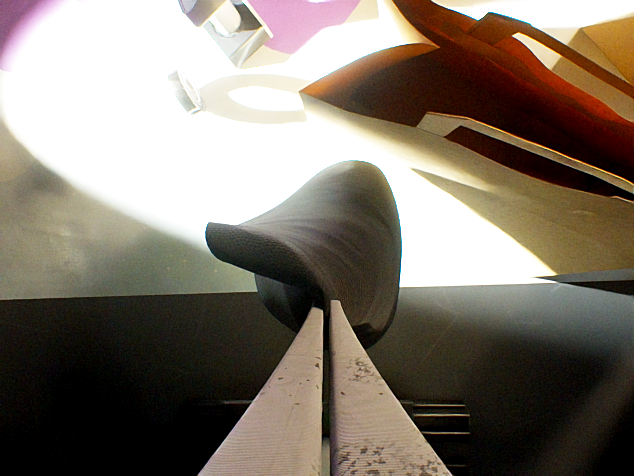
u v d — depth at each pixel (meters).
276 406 0.096
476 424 0.575
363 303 0.189
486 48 0.322
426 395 0.577
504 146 0.528
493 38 0.291
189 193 0.578
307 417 0.093
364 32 0.530
